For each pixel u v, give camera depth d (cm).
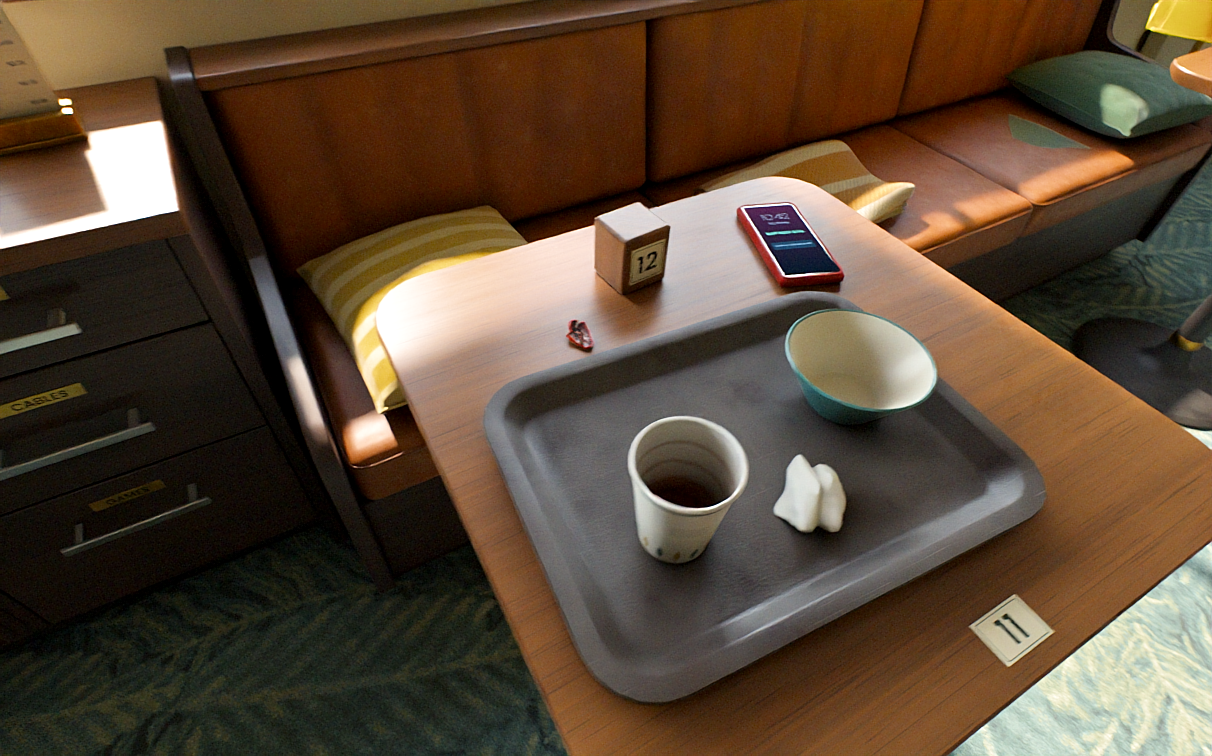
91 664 111.2
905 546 47.6
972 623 44.9
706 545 47.4
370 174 108.2
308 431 85.0
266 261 102.7
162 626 116.1
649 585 46.0
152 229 72.1
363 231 113.5
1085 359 170.0
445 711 107.3
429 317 66.3
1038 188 147.8
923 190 144.9
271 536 117.8
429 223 108.2
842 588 44.2
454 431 55.8
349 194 108.8
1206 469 54.9
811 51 140.5
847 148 144.0
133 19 93.4
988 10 160.3
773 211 79.9
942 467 54.0
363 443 91.3
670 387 59.7
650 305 68.6
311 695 108.6
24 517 90.2
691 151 139.5
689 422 45.4
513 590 45.8
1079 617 45.4
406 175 112.5
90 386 82.6
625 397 58.7
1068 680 113.3
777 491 51.9
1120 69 165.7
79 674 110.0
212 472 101.4
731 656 40.8
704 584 46.1
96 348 79.8
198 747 102.7
